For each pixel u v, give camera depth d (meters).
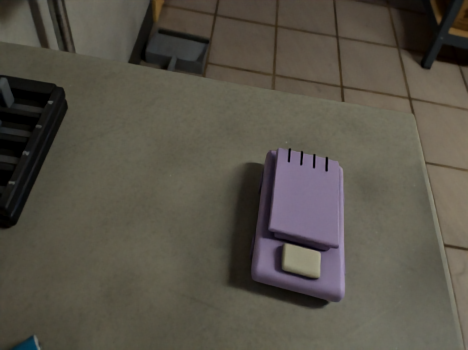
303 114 0.437
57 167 0.364
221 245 0.338
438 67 1.803
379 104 1.622
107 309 0.300
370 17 1.964
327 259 0.316
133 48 1.488
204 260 0.329
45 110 0.362
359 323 0.315
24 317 0.290
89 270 0.315
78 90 0.419
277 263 0.309
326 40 1.823
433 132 1.567
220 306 0.310
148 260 0.324
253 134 0.413
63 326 0.290
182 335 0.296
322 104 0.449
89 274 0.313
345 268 0.323
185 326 0.299
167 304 0.307
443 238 1.300
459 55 1.876
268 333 0.303
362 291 0.330
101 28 1.143
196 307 0.308
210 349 0.292
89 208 0.345
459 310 1.167
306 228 0.317
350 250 0.350
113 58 1.278
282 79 1.644
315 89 1.632
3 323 0.286
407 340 0.312
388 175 0.402
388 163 0.410
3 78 0.359
